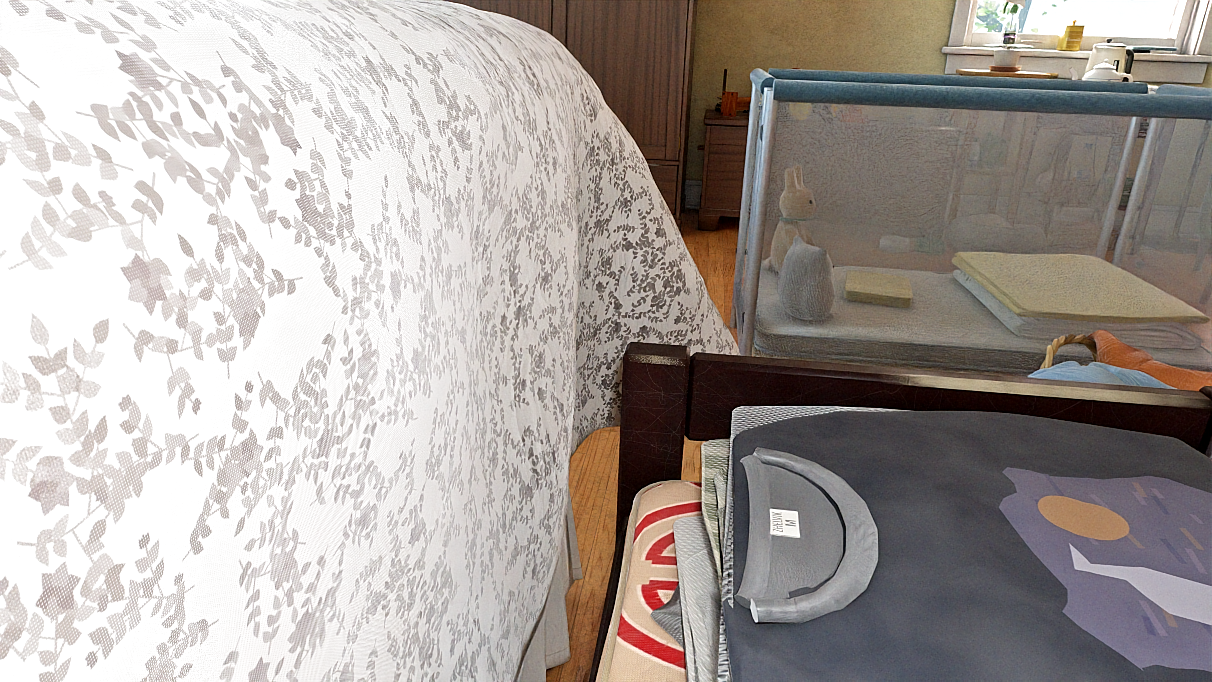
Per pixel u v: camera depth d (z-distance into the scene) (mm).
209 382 202
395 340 312
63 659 158
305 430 250
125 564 174
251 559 227
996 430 470
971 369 1603
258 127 238
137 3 223
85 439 163
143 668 183
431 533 379
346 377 270
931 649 293
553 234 610
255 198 227
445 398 385
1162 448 456
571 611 1128
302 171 252
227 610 217
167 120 204
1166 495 400
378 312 294
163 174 195
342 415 272
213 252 206
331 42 322
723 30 3541
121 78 197
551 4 3021
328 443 266
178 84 214
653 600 452
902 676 281
